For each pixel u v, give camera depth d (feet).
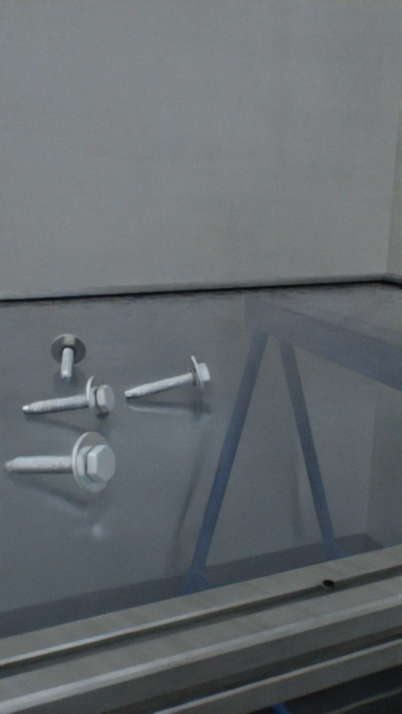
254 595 0.691
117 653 0.601
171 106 3.661
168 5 3.515
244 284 3.510
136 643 0.647
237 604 0.678
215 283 3.448
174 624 0.653
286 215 4.108
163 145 3.700
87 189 3.604
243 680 0.643
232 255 4.039
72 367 1.713
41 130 3.436
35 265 3.604
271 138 3.937
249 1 3.674
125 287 3.274
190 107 3.703
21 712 0.544
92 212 3.647
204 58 3.661
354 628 0.669
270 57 3.804
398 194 4.302
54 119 3.446
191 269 3.960
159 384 1.514
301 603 0.677
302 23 3.824
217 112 3.769
